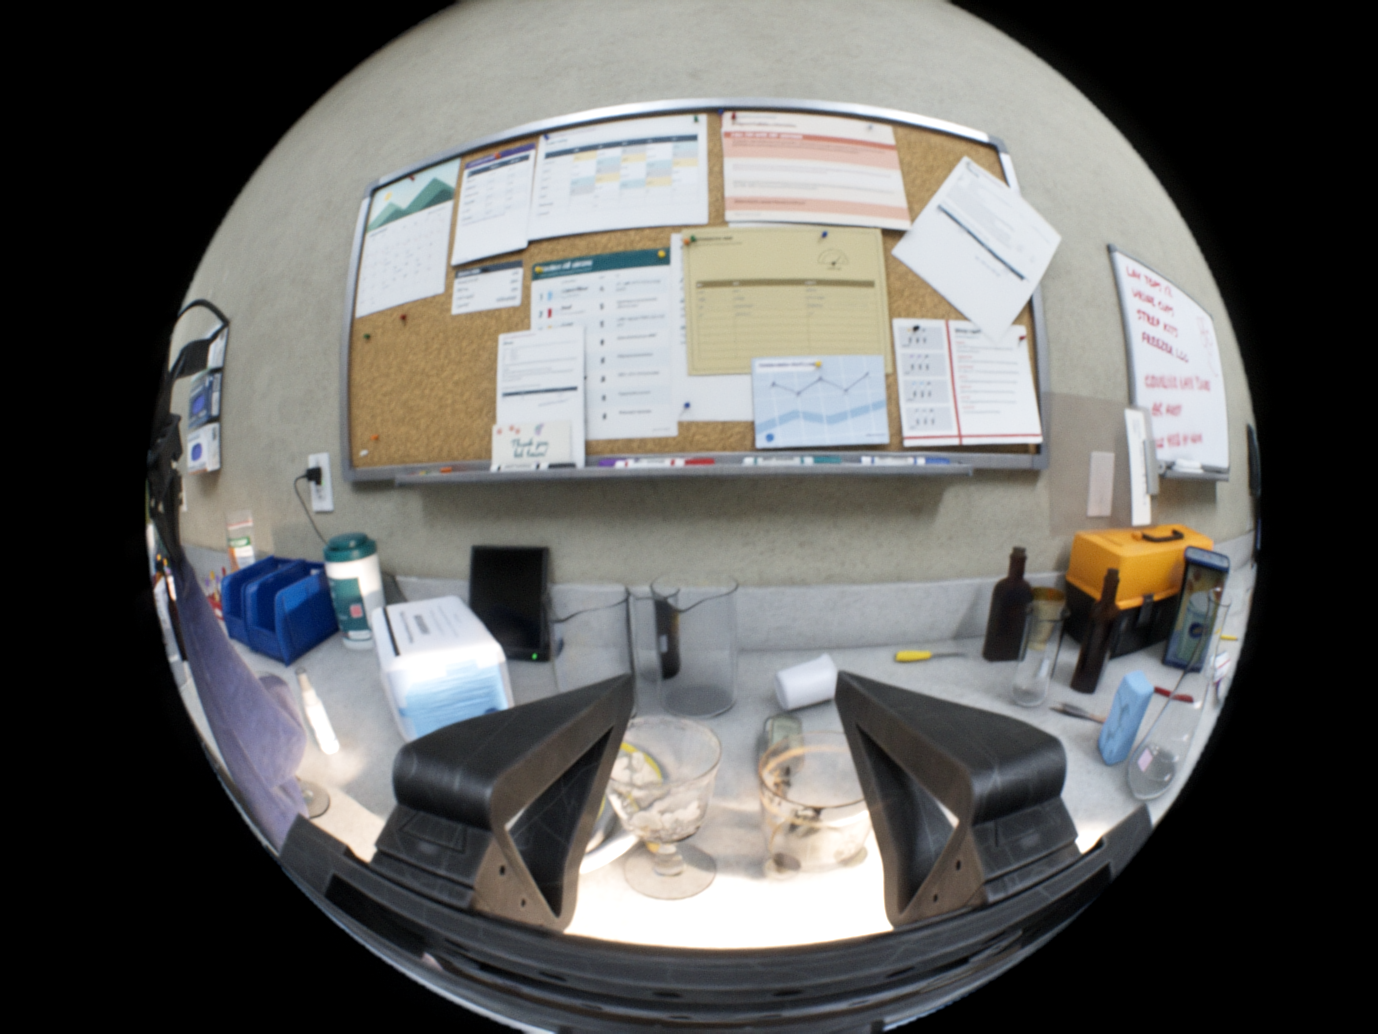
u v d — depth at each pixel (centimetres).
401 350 77.0
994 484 75.6
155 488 13.1
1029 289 66.5
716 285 72.1
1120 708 37.9
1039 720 50.9
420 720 51.2
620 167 69.5
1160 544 57.5
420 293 74.9
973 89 60.9
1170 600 56.2
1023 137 62.1
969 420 71.8
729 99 64.7
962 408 72.0
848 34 60.9
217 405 81.7
